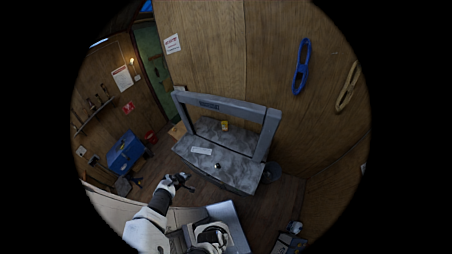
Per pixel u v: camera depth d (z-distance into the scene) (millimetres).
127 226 64
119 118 1240
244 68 623
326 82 354
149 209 125
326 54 261
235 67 650
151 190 1174
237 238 604
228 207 900
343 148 456
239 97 818
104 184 848
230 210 870
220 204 935
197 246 153
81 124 558
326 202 428
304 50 333
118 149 1078
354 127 317
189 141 959
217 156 814
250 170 691
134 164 1283
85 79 483
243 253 450
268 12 286
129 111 1404
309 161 809
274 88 604
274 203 936
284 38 354
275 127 416
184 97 626
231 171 706
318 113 501
